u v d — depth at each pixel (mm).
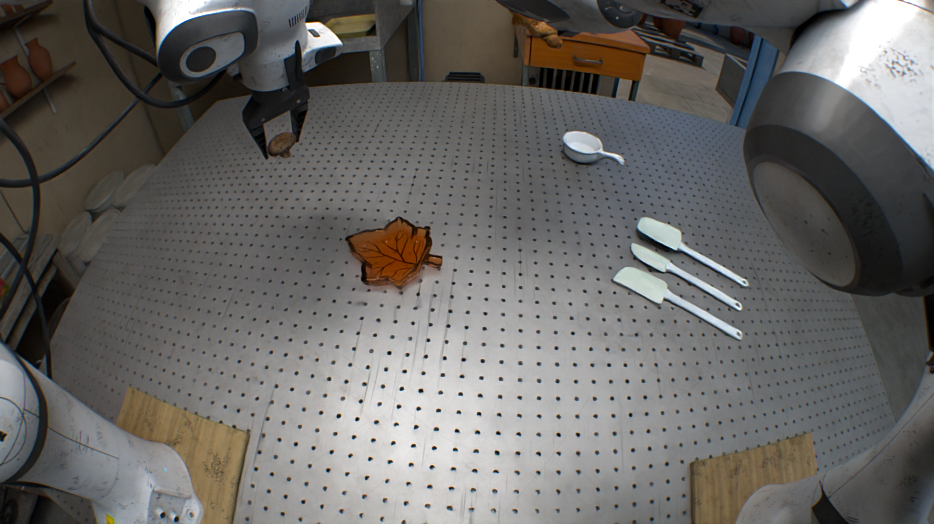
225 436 423
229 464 397
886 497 133
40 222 1055
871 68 61
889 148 59
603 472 420
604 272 626
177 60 252
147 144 1949
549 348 539
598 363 521
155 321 544
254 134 467
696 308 567
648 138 914
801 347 508
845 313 546
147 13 262
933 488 110
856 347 486
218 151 887
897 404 950
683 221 712
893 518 120
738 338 527
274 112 457
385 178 779
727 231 698
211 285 601
